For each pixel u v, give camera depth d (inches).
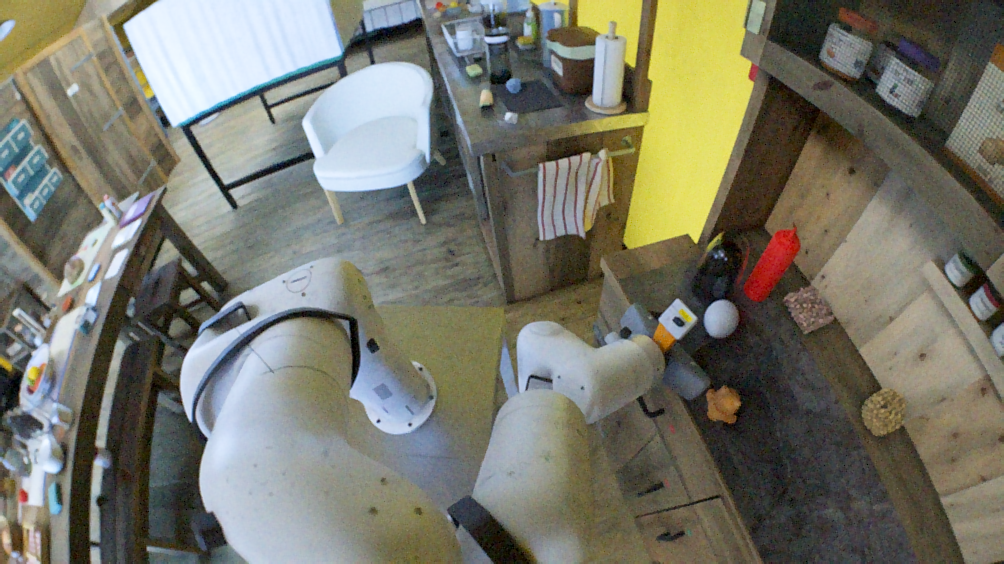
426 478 19.73
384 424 21.21
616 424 41.60
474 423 21.76
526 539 7.16
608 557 44.81
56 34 49.18
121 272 38.35
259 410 5.76
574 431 10.99
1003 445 11.73
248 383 6.80
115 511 27.00
